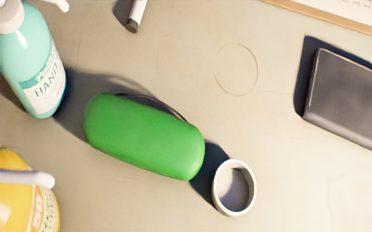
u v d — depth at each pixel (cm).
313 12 58.6
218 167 48.1
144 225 47.8
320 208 50.9
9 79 40.9
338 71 54.7
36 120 49.9
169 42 55.1
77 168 48.8
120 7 55.7
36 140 49.2
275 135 53.0
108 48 53.8
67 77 52.0
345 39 58.4
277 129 53.2
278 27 57.7
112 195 48.4
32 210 35.7
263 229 49.3
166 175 47.5
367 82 54.8
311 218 50.4
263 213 49.9
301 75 55.9
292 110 54.3
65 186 48.1
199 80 54.0
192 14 56.7
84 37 53.8
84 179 48.5
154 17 55.9
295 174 51.8
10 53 38.2
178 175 47.0
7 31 36.8
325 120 52.5
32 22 39.2
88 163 49.1
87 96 51.5
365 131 52.6
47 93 45.6
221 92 53.8
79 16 54.6
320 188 51.6
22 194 33.5
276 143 52.7
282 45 57.0
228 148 51.7
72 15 54.5
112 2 55.8
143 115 47.4
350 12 59.2
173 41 55.2
